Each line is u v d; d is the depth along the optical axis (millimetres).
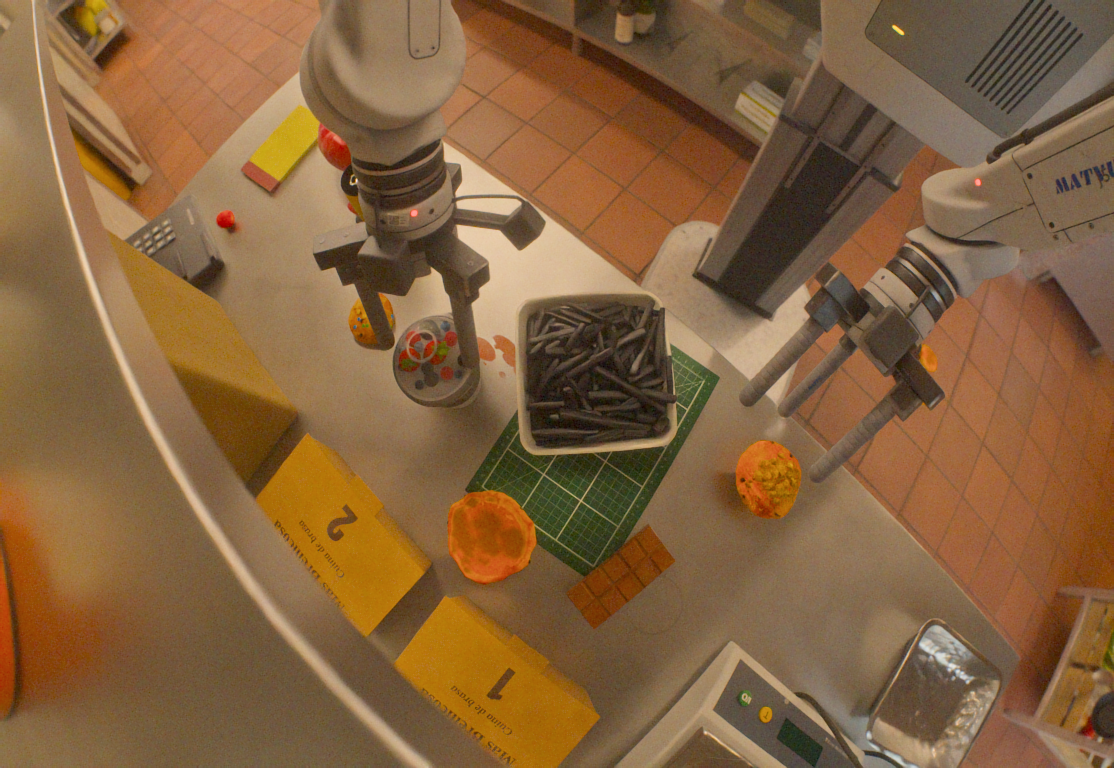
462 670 399
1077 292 1336
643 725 443
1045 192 181
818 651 456
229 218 569
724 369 531
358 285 343
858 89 374
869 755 400
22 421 86
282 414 489
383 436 517
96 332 92
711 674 429
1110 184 133
